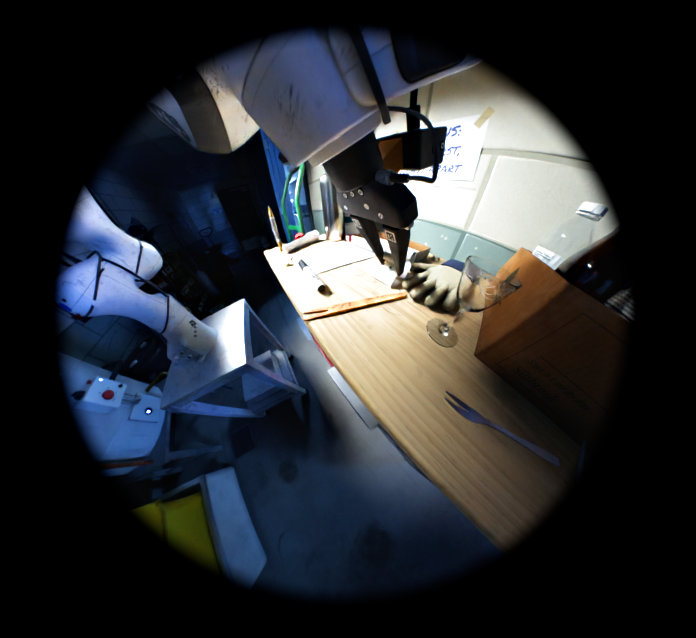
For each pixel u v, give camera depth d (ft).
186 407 0.802
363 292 0.693
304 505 1.193
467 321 0.517
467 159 0.484
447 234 0.970
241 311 1.500
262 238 11.334
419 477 1.426
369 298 0.631
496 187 0.460
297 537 0.784
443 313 0.563
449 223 0.899
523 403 0.227
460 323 0.512
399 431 0.270
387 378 0.380
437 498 1.092
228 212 8.881
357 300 0.623
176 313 0.741
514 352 0.250
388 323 0.537
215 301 4.584
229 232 9.974
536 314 0.176
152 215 2.744
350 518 1.051
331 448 1.961
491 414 0.242
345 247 1.209
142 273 0.457
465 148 0.443
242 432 2.014
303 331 4.063
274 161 2.886
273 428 2.178
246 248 12.324
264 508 1.062
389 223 0.313
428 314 0.563
